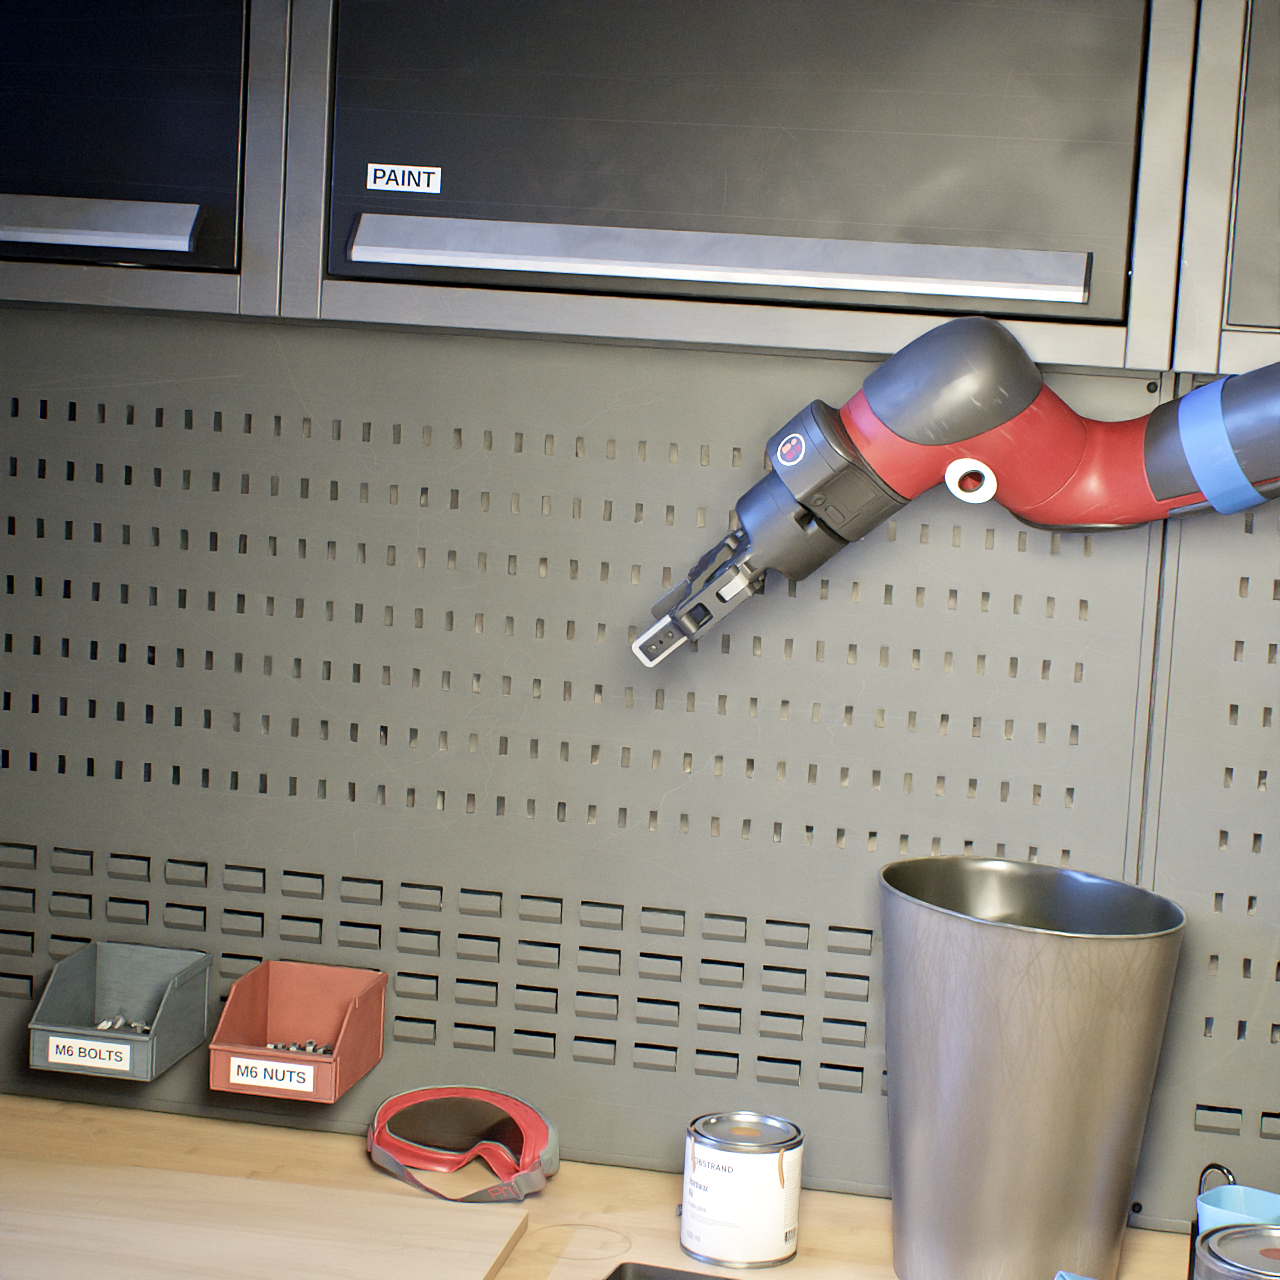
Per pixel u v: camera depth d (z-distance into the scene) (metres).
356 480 2.432
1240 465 2.009
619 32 2.150
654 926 2.416
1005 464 2.063
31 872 2.531
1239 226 2.075
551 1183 2.403
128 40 2.228
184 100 2.224
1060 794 2.341
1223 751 2.311
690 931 2.416
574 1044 2.442
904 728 2.361
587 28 2.155
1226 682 2.304
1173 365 2.095
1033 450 2.061
